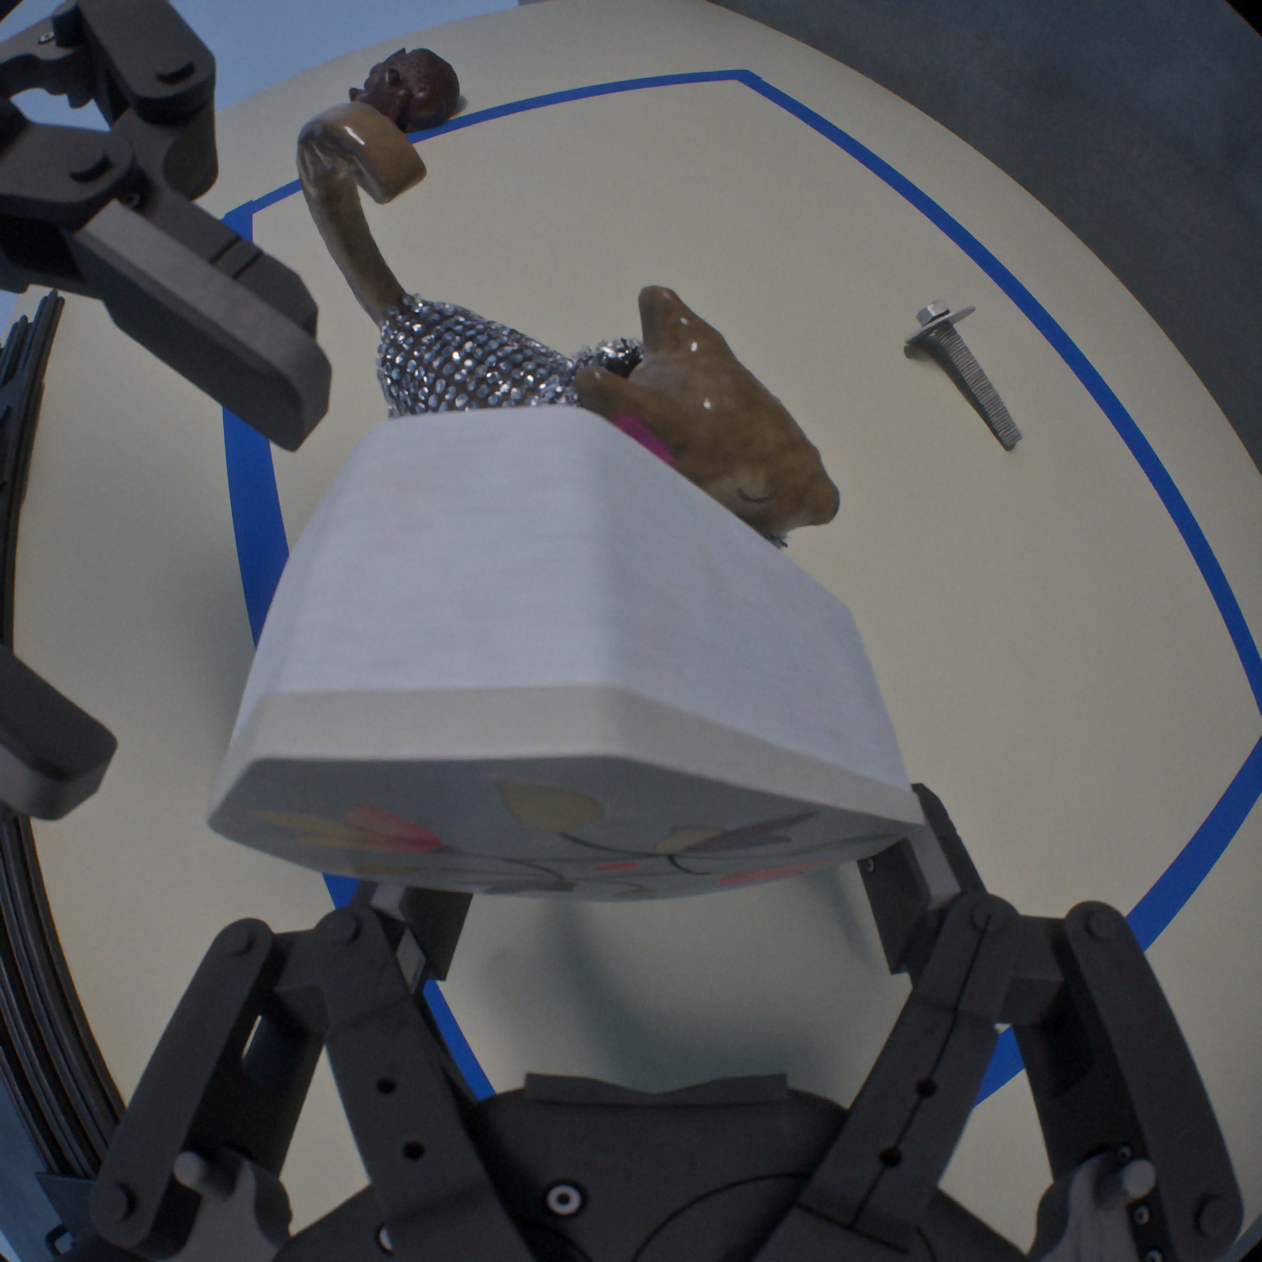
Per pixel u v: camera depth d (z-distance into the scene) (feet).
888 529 0.766
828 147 1.083
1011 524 0.772
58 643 0.723
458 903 0.333
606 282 0.902
